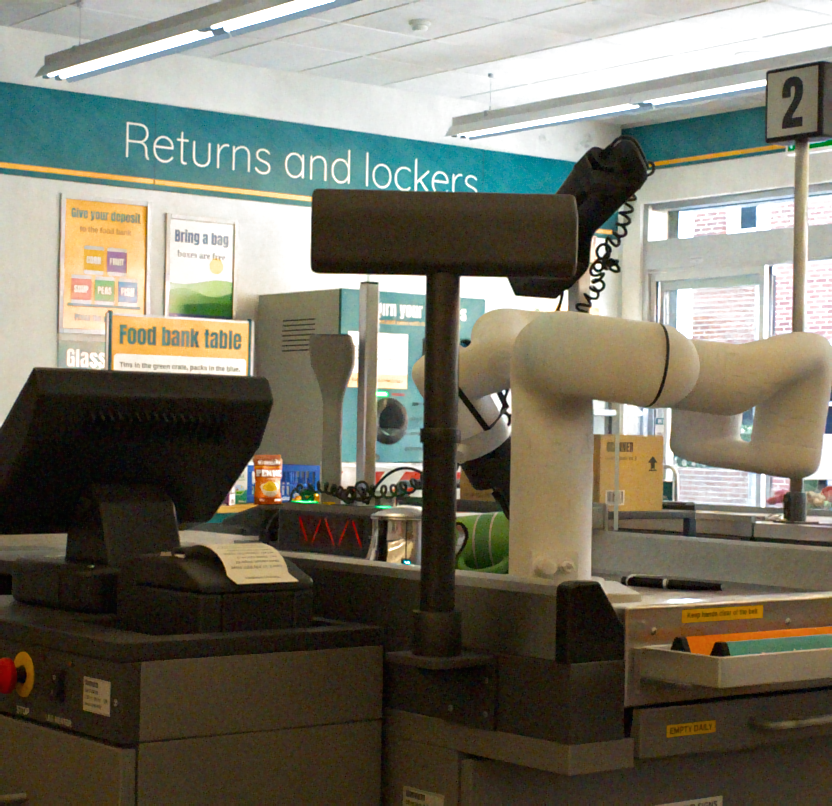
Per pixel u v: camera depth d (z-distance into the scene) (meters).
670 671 1.852
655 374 2.091
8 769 2.039
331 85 11.211
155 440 2.215
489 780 1.970
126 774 1.855
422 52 10.374
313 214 1.894
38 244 10.041
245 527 3.196
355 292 10.260
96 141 10.236
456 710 1.963
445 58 10.529
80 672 1.917
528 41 10.038
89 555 2.206
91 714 1.897
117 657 1.851
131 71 10.384
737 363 2.174
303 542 3.023
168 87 10.528
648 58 10.426
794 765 2.264
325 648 2.000
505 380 2.281
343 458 10.212
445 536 1.909
